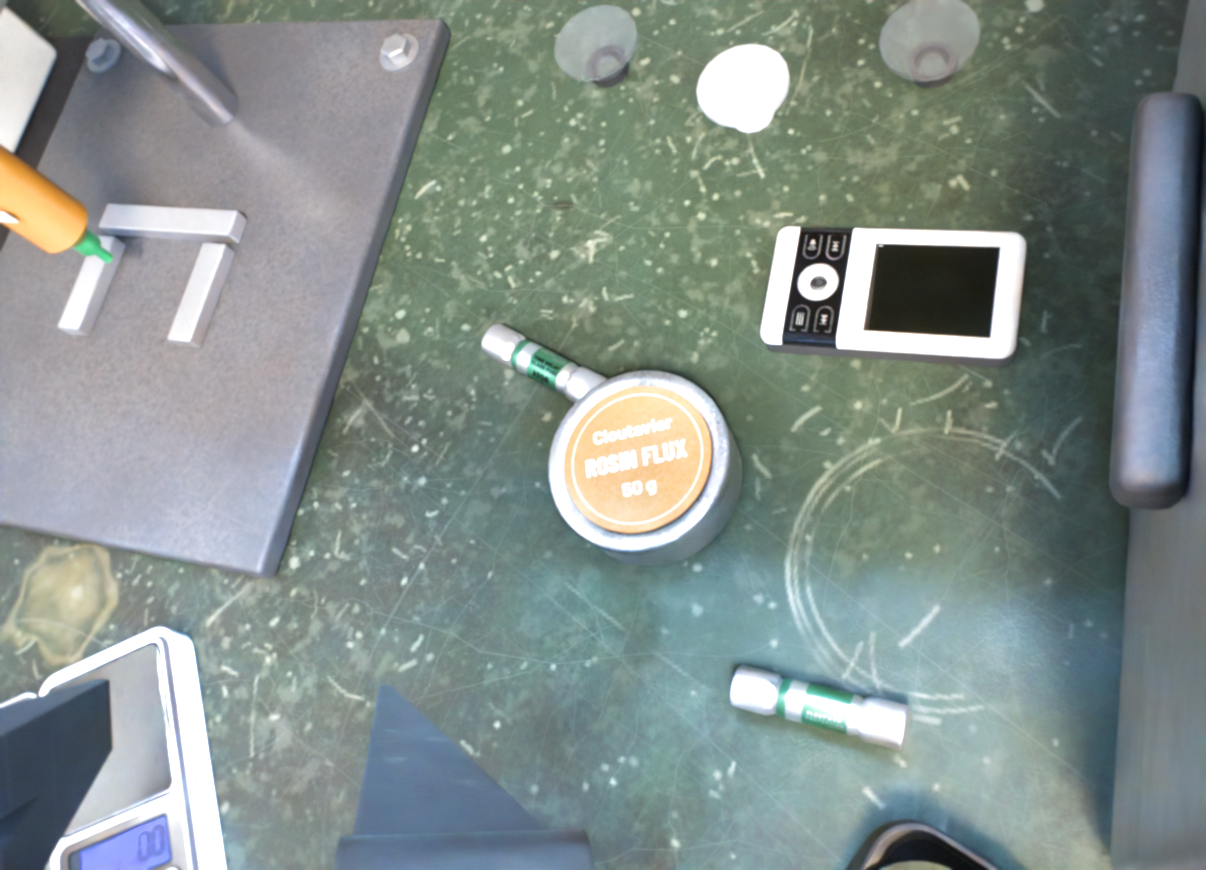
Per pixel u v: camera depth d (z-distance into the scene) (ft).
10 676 1.510
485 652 1.307
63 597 1.529
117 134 1.771
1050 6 1.375
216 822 1.328
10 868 0.431
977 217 1.307
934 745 1.121
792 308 1.297
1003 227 1.293
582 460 1.267
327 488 1.457
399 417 1.461
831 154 1.398
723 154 1.448
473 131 1.594
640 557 1.240
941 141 1.357
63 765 0.465
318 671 1.367
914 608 1.174
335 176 1.593
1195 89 0.777
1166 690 0.663
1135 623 0.923
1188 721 0.557
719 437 1.223
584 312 1.429
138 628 1.472
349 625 1.376
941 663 1.146
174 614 1.462
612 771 1.212
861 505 1.230
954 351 1.223
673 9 1.559
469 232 1.533
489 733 1.271
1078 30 1.352
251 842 1.315
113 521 1.498
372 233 1.540
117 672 1.398
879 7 1.453
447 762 0.408
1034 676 1.115
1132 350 0.660
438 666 1.320
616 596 1.281
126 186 1.722
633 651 1.252
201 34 1.793
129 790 1.333
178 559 1.454
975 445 1.214
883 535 1.211
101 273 1.638
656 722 1.216
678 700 1.217
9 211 1.372
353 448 1.467
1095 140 1.295
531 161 1.543
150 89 1.784
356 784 1.299
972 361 1.234
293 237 1.577
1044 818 1.068
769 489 1.269
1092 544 1.141
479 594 1.336
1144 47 1.317
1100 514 1.149
